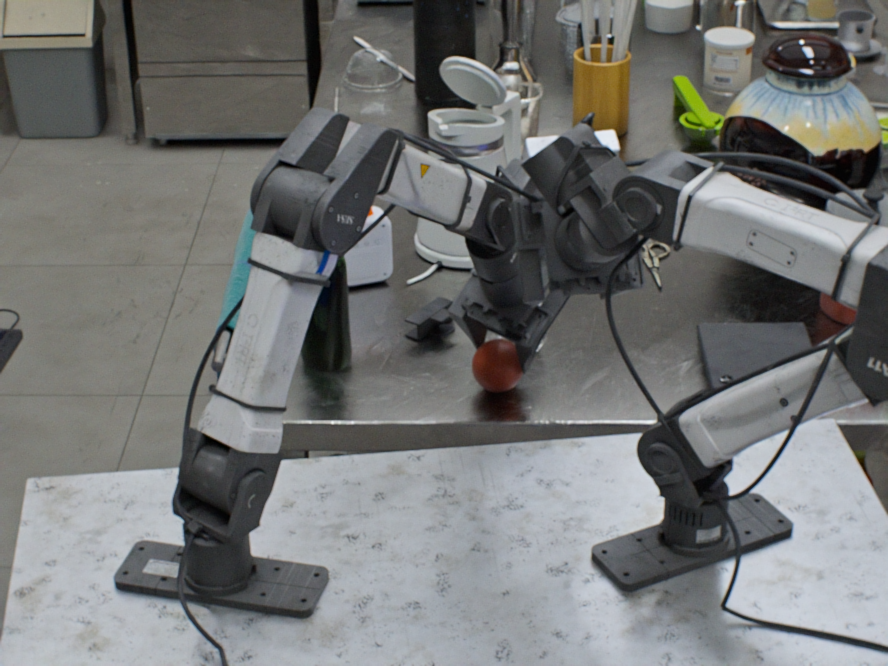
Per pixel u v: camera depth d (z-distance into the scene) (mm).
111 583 1646
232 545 1591
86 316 3958
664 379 1986
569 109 2693
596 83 2544
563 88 2770
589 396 1958
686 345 2052
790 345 2000
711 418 1566
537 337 1877
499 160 2200
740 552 1576
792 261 1447
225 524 1595
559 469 1799
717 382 1932
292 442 1937
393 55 2917
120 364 3766
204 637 1546
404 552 1680
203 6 4551
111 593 1633
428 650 1552
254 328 1558
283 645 1562
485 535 1702
